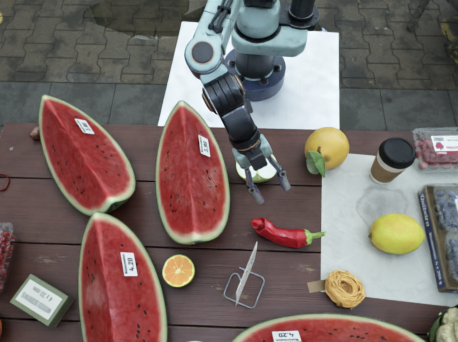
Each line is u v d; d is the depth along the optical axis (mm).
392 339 618
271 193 822
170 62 2086
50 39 2174
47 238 788
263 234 755
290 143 875
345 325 657
